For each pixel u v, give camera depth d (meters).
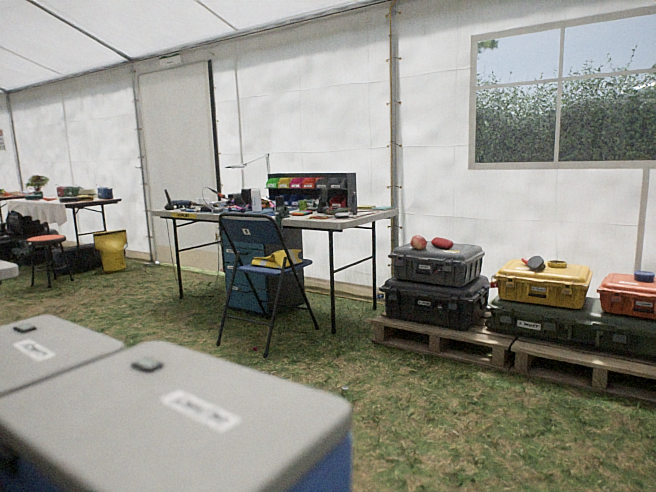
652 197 2.495
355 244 3.632
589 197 2.666
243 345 2.814
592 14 2.500
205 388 0.874
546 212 2.809
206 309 3.560
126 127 5.061
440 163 3.136
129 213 5.306
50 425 0.764
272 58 3.778
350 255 3.677
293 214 3.048
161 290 4.123
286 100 3.772
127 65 4.868
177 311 3.535
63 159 5.944
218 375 0.925
